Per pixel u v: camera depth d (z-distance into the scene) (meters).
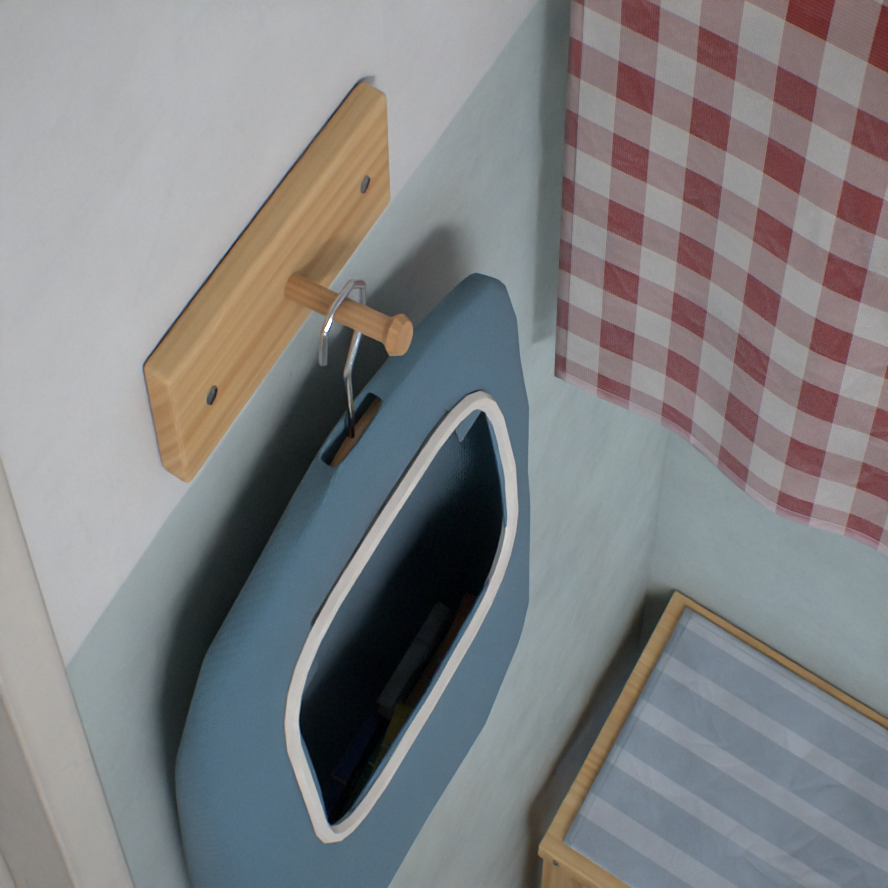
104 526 0.713
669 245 0.970
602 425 1.379
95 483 0.694
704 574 1.713
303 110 0.736
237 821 0.800
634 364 1.054
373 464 0.807
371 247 0.853
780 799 1.629
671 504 1.672
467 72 0.878
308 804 0.831
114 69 0.598
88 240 0.624
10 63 0.544
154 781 0.853
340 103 0.765
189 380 0.699
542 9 0.938
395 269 0.890
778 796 1.631
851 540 1.547
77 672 0.738
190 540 0.791
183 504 0.772
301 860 0.853
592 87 0.923
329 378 0.866
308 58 0.723
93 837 0.807
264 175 0.727
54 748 0.739
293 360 0.820
